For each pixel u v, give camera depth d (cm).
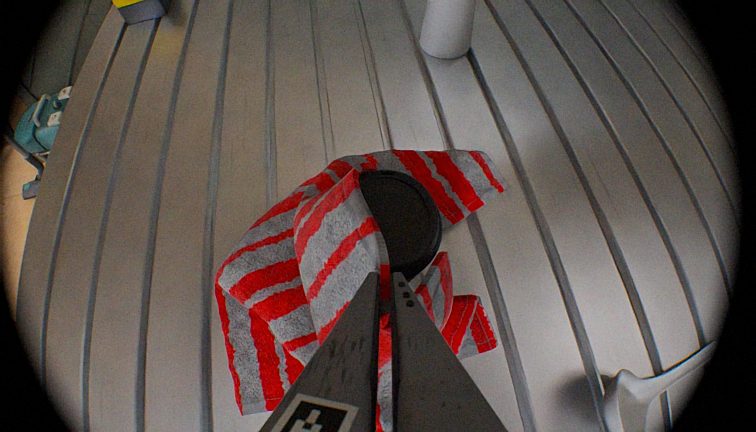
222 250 28.3
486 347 23.6
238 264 24.0
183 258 28.1
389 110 34.1
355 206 15.9
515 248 27.2
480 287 25.9
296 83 36.4
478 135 32.2
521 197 29.1
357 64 37.2
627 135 31.6
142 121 35.4
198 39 41.1
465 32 34.3
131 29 43.8
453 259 27.0
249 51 39.3
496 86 34.9
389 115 33.8
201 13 43.8
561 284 26.7
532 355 23.6
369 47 39.4
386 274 13.6
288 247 25.4
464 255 27.1
